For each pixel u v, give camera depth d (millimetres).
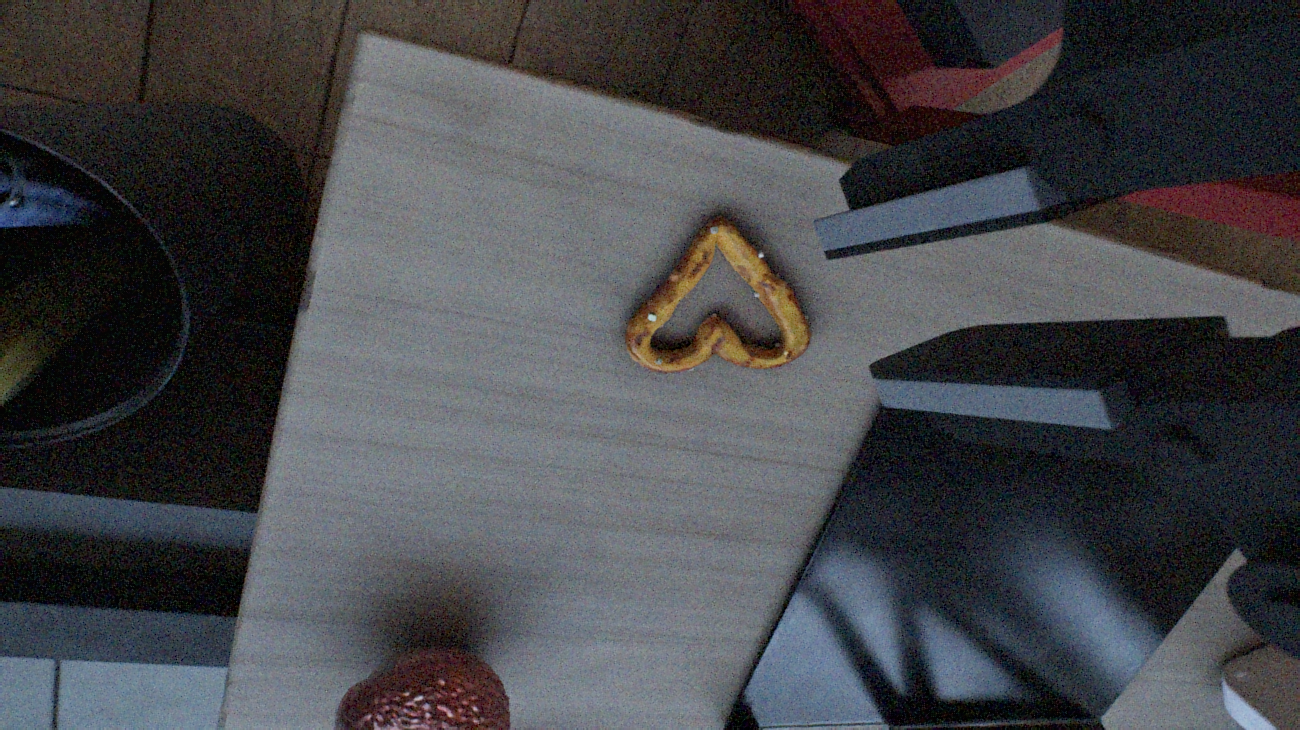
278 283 894
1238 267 1173
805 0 731
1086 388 76
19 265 628
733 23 856
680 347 164
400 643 189
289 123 814
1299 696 252
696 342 162
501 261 147
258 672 185
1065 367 81
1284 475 62
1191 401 66
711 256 151
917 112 767
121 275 569
